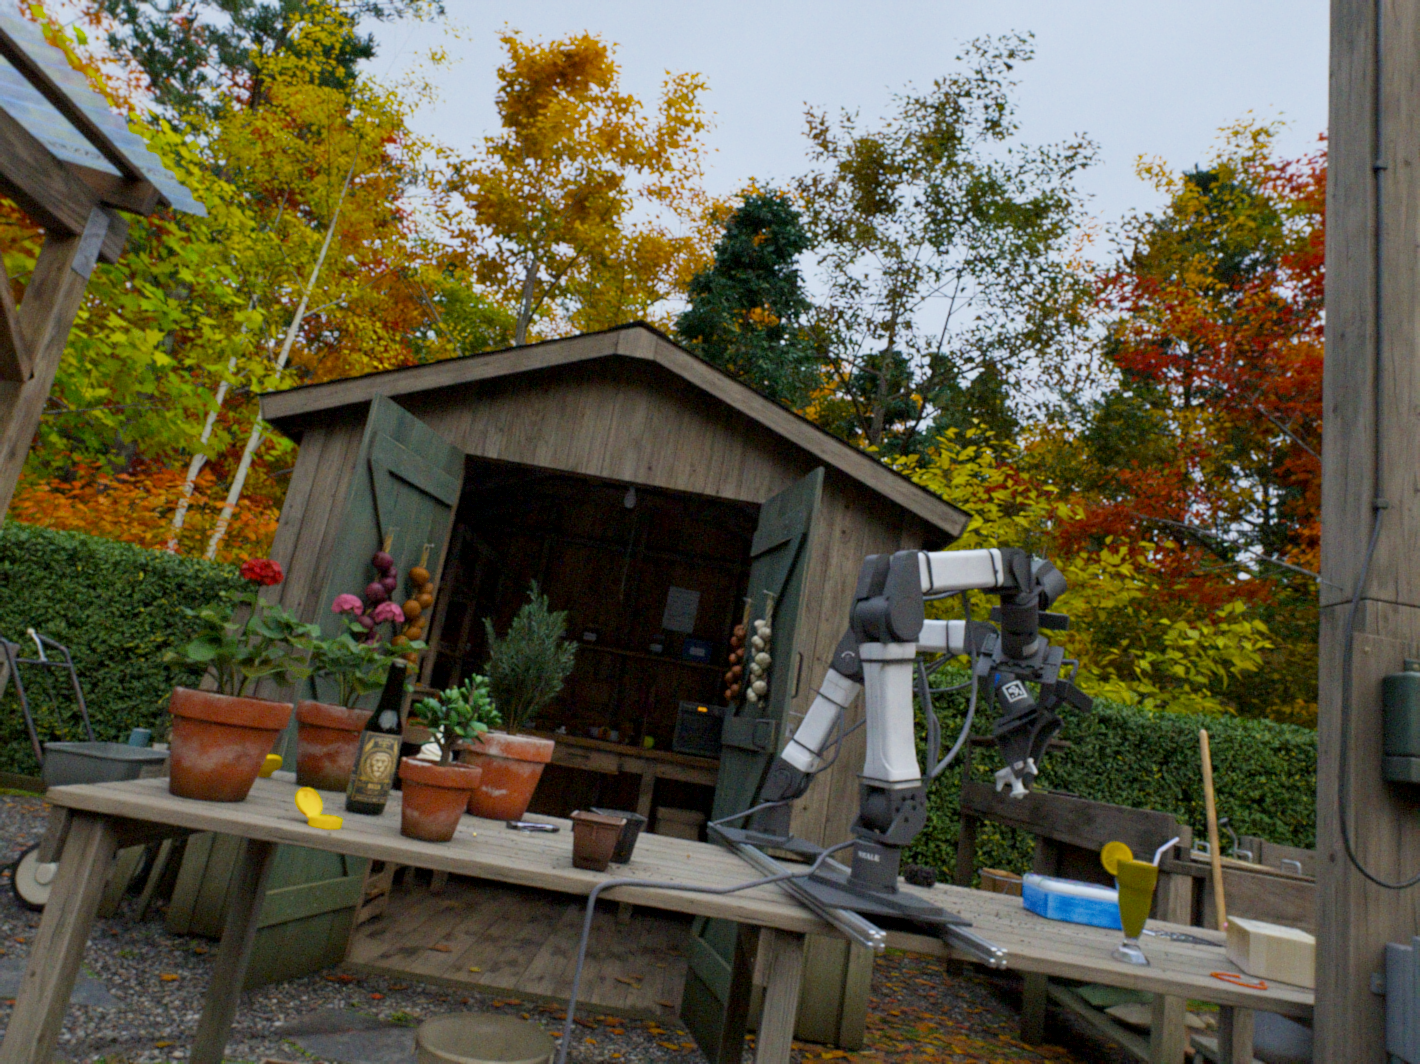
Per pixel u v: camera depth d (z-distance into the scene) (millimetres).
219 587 5878
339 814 1300
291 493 3559
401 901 4265
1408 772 1025
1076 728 5923
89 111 2272
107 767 3363
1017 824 4100
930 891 1565
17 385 2326
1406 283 1231
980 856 5620
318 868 2976
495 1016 1502
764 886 1305
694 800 5273
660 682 5416
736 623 5510
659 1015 3221
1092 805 3391
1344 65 1365
